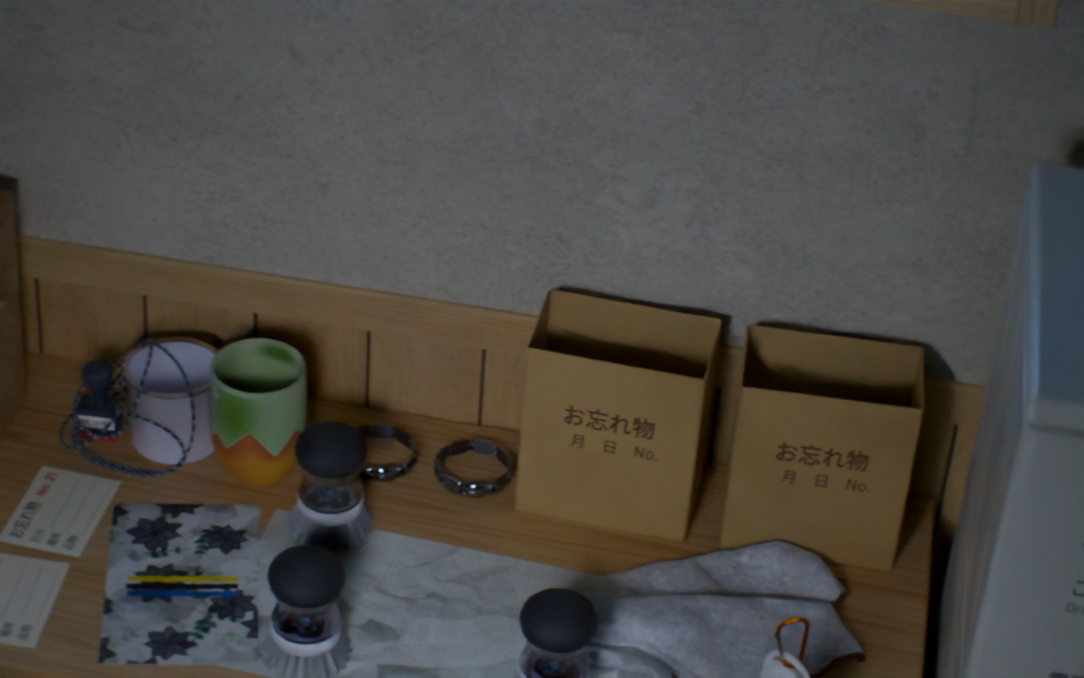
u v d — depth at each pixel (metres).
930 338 2.037
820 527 2.021
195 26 1.995
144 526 2.018
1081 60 1.869
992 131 1.918
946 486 2.119
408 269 2.093
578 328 2.063
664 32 1.922
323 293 2.114
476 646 1.927
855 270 2.013
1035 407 1.570
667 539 2.054
